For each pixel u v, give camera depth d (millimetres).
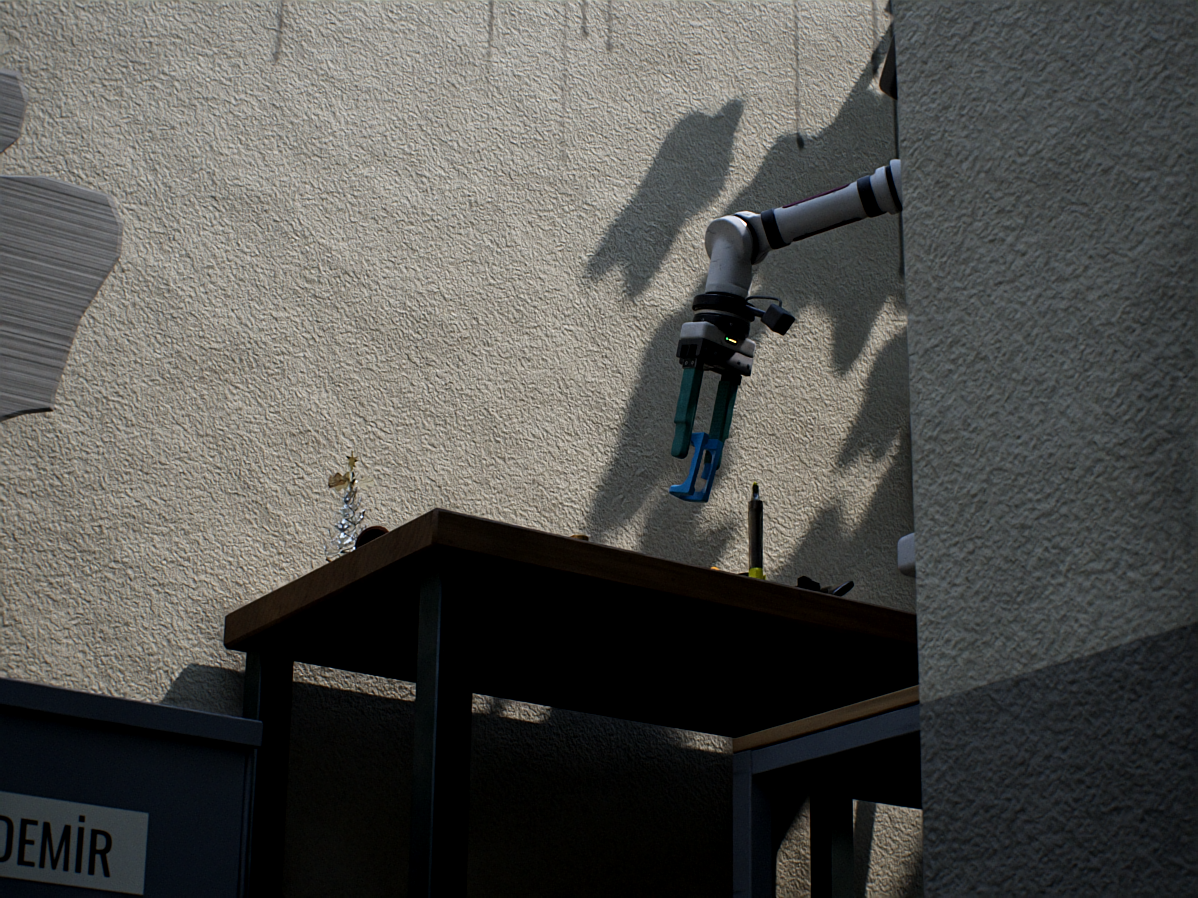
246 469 2539
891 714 2061
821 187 3197
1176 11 1187
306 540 2557
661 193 3018
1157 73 1190
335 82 2763
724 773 2801
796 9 3275
